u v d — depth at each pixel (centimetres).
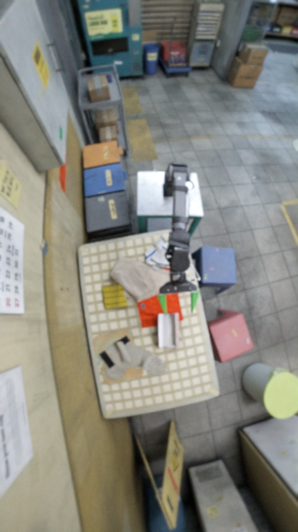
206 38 227.5
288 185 199.2
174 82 260.6
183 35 244.5
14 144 46.7
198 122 228.1
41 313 51.4
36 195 59.4
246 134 223.4
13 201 44.8
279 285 165.1
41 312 51.6
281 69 291.3
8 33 27.6
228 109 239.7
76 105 168.5
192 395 78.3
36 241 56.2
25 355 39.0
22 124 42.7
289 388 107.9
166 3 201.4
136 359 82.6
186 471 121.0
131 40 206.8
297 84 275.2
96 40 217.5
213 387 79.1
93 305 90.5
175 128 223.4
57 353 54.9
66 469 39.6
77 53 194.6
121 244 99.1
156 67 260.0
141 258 97.0
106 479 60.8
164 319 87.9
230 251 129.5
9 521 21.0
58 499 32.9
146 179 109.4
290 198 193.7
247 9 173.7
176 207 64.0
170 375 81.2
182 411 135.9
